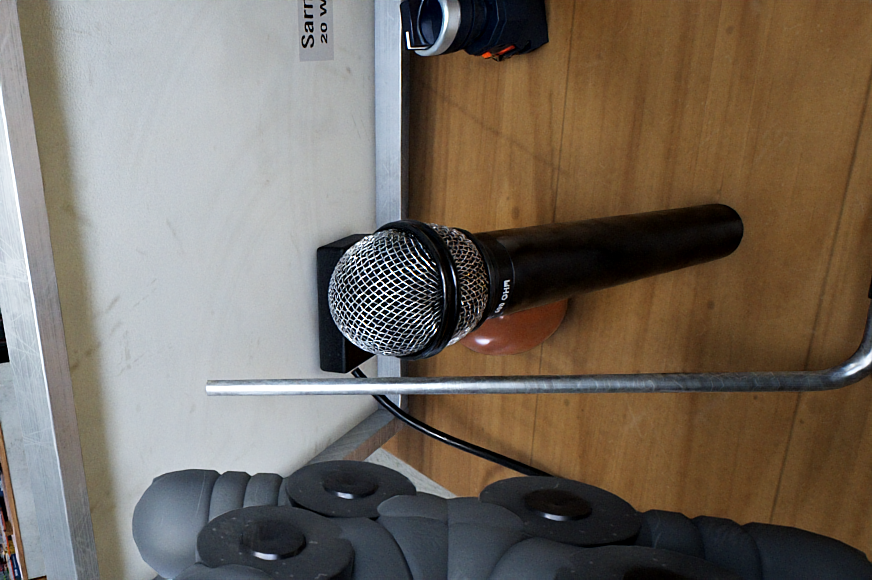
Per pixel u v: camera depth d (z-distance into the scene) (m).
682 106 0.309
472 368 0.464
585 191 0.361
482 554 0.078
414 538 0.081
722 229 0.292
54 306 0.277
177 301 0.356
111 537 0.344
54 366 0.281
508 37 0.350
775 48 0.273
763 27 0.275
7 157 0.255
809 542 0.074
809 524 0.292
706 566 0.071
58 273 0.298
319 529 0.084
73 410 0.292
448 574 0.078
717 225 0.292
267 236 0.405
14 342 0.285
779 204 0.281
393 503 0.088
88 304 0.313
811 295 0.277
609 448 0.376
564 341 0.391
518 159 0.397
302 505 0.092
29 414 0.293
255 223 0.395
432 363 0.501
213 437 0.393
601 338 0.369
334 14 0.424
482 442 0.468
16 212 0.260
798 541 0.074
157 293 0.344
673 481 0.346
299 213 0.425
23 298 0.273
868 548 0.275
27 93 0.255
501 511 0.084
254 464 0.426
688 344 0.326
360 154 0.469
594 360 0.375
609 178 0.348
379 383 0.316
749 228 0.293
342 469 0.099
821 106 0.262
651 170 0.327
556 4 0.357
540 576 0.073
